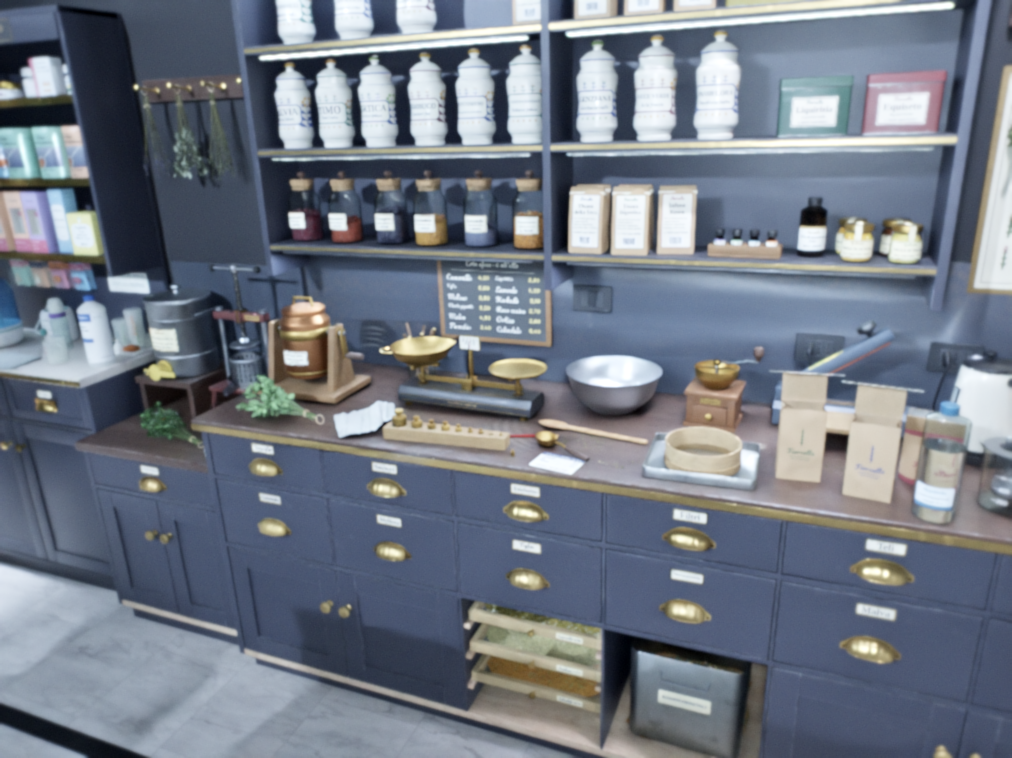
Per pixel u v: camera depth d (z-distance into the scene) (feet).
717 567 5.541
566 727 6.753
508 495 6.038
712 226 6.612
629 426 6.493
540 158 7.000
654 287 6.962
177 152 8.220
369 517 6.671
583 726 6.758
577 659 6.645
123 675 8.075
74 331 9.710
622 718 6.832
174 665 8.199
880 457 5.026
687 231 6.299
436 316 7.934
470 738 7.094
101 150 8.246
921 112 5.364
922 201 5.953
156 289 9.331
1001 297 5.944
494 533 6.209
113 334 9.868
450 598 6.610
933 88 5.292
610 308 7.160
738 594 5.544
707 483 5.414
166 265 9.216
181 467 7.589
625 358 7.169
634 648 6.593
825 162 6.124
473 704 7.057
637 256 6.309
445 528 6.386
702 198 6.570
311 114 7.758
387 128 6.974
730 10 5.476
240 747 7.083
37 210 8.790
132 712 7.556
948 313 6.119
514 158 7.094
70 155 8.359
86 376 8.343
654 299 6.998
